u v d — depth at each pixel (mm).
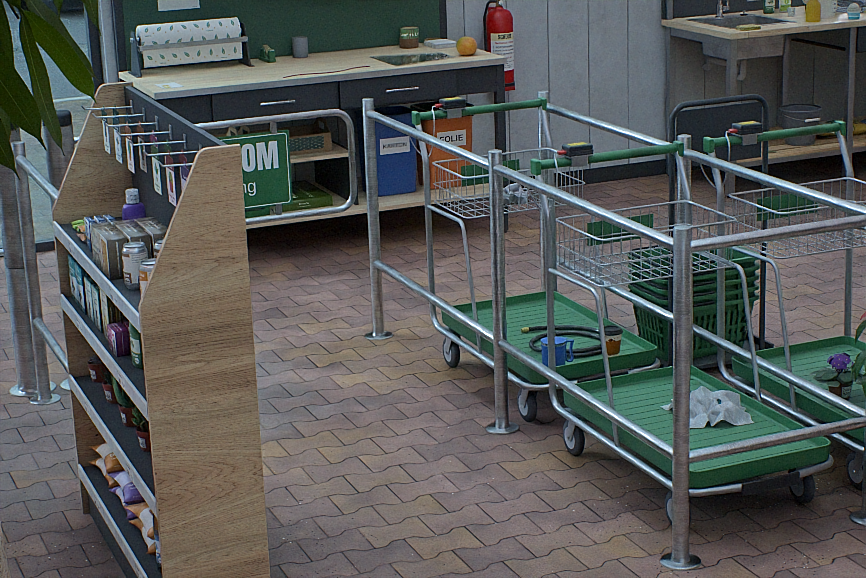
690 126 6135
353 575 4889
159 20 8397
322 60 8496
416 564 4943
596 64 9459
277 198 6730
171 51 8243
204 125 6532
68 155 6318
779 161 9243
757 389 5487
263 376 6614
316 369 6671
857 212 4942
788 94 10002
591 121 6413
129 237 4490
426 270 8005
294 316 7369
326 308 7467
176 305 4135
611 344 5982
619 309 7290
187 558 4313
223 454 4281
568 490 5424
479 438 5891
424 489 5476
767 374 5822
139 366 4492
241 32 8413
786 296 7382
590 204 5092
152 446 4202
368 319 7286
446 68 8259
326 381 6529
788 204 5878
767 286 7540
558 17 9297
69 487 5603
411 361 6722
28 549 5144
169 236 4085
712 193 9297
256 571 4398
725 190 9188
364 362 6732
